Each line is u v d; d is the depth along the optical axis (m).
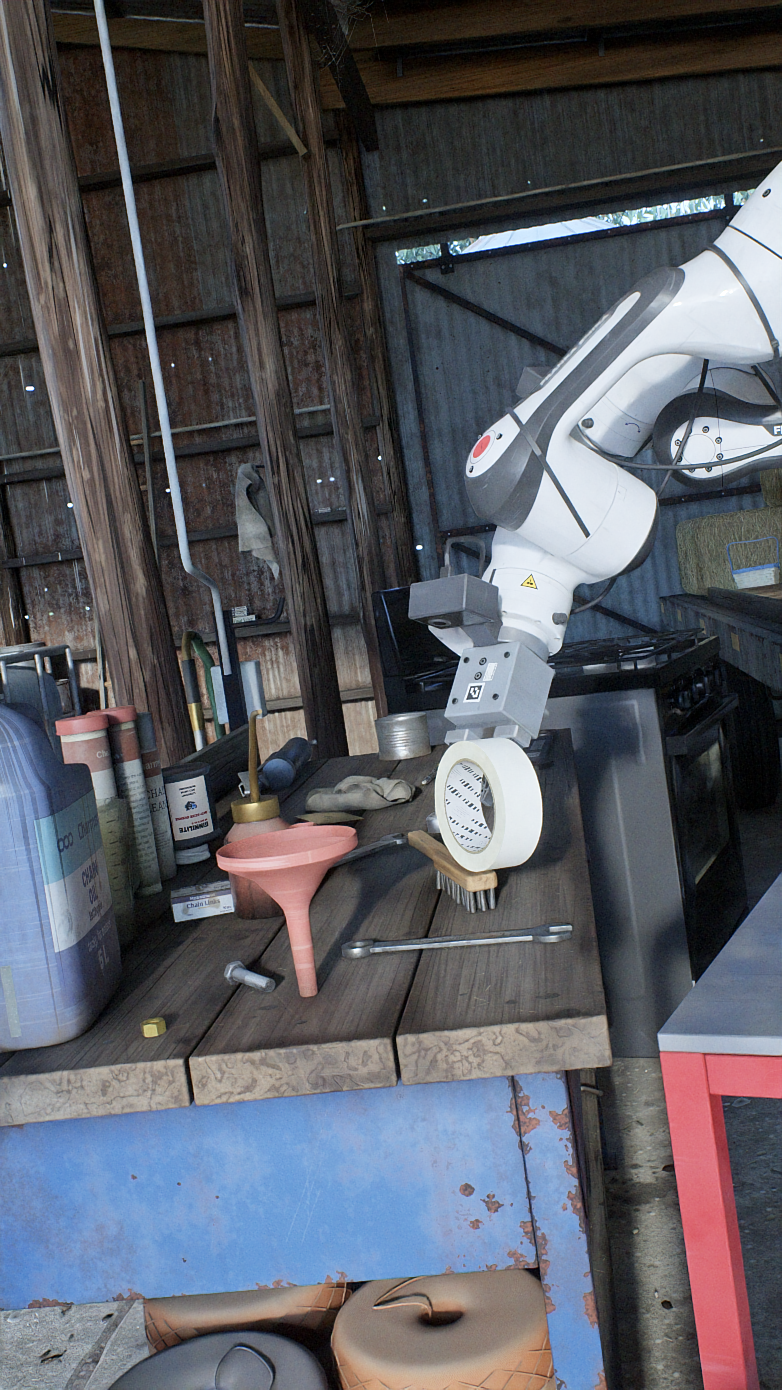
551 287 7.931
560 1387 1.086
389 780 2.102
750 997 1.183
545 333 7.964
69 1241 1.121
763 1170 2.586
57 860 1.130
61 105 2.631
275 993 1.190
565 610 1.256
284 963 1.282
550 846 1.625
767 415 1.311
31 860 1.114
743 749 5.558
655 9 6.665
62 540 8.274
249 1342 1.402
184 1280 1.113
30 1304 1.130
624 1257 2.343
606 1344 1.747
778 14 7.461
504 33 6.753
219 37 4.371
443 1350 1.338
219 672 3.275
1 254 8.156
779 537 5.849
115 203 8.065
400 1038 1.034
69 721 1.580
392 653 3.309
